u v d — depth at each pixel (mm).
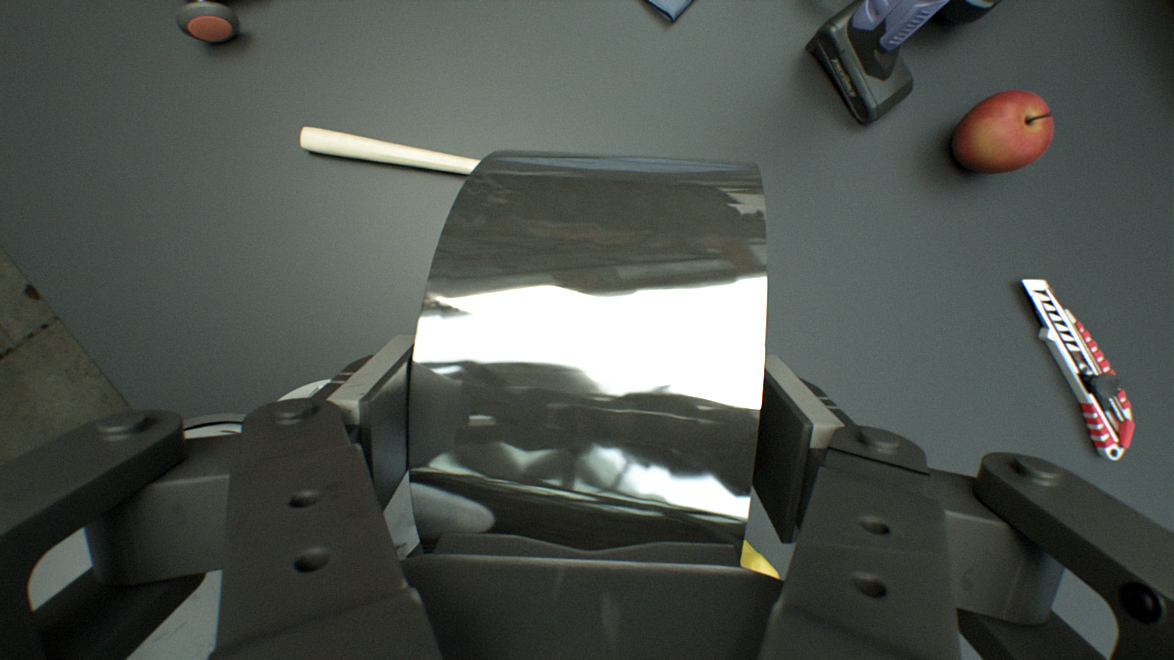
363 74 464
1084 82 509
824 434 87
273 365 444
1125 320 497
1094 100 508
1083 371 480
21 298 1138
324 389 97
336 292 451
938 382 481
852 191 487
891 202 489
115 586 71
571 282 103
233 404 440
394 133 463
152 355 438
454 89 468
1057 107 505
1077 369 479
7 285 1138
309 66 461
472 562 53
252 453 67
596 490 100
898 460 75
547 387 100
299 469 55
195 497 70
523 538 58
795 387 101
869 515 53
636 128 477
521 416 100
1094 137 506
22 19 448
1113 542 60
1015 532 70
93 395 1136
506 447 102
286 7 463
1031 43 508
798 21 494
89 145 445
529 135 470
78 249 439
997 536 71
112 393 1138
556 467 101
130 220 444
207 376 440
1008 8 508
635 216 109
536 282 104
